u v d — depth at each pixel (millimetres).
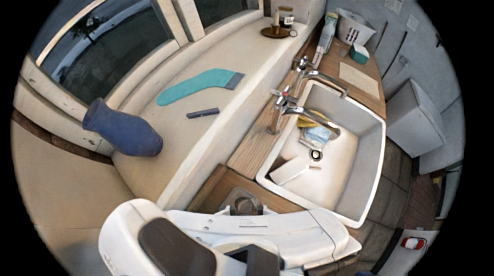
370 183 362
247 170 438
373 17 504
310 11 412
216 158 366
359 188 418
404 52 488
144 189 231
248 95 297
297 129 724
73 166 122
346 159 606
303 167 489
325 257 53
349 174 564
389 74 913
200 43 371
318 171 611
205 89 320
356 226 285
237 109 285
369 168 418
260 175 435
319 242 64
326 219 95
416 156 775
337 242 57
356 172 509
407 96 692
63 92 107
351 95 507
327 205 526
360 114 514
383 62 872
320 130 637
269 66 330
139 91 291
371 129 521
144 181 239
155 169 248
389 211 747
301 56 633
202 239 86
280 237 86
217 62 365
